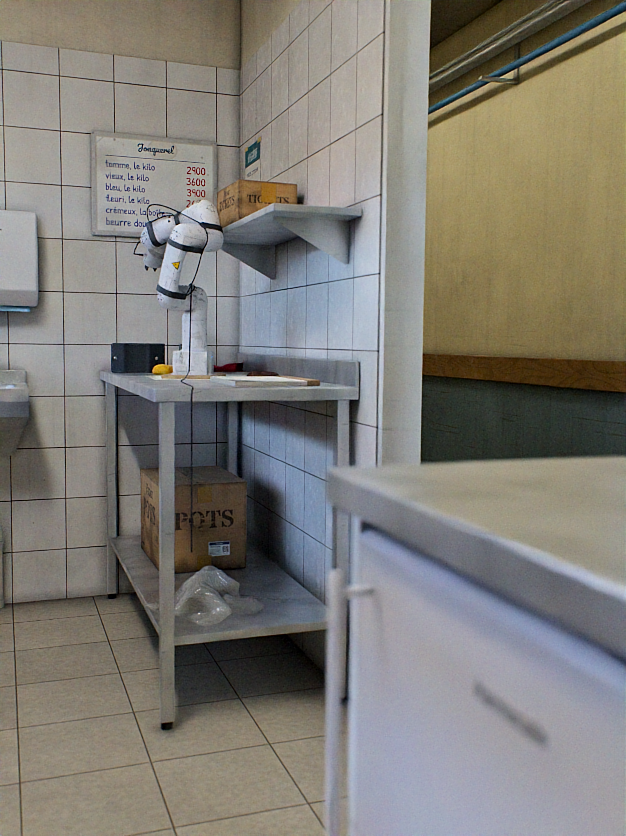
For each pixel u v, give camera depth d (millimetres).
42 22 3270
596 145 3467
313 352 2747
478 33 4298
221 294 3569
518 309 4000
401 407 2261
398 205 2213
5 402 2986
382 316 2231
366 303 2343
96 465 3457
